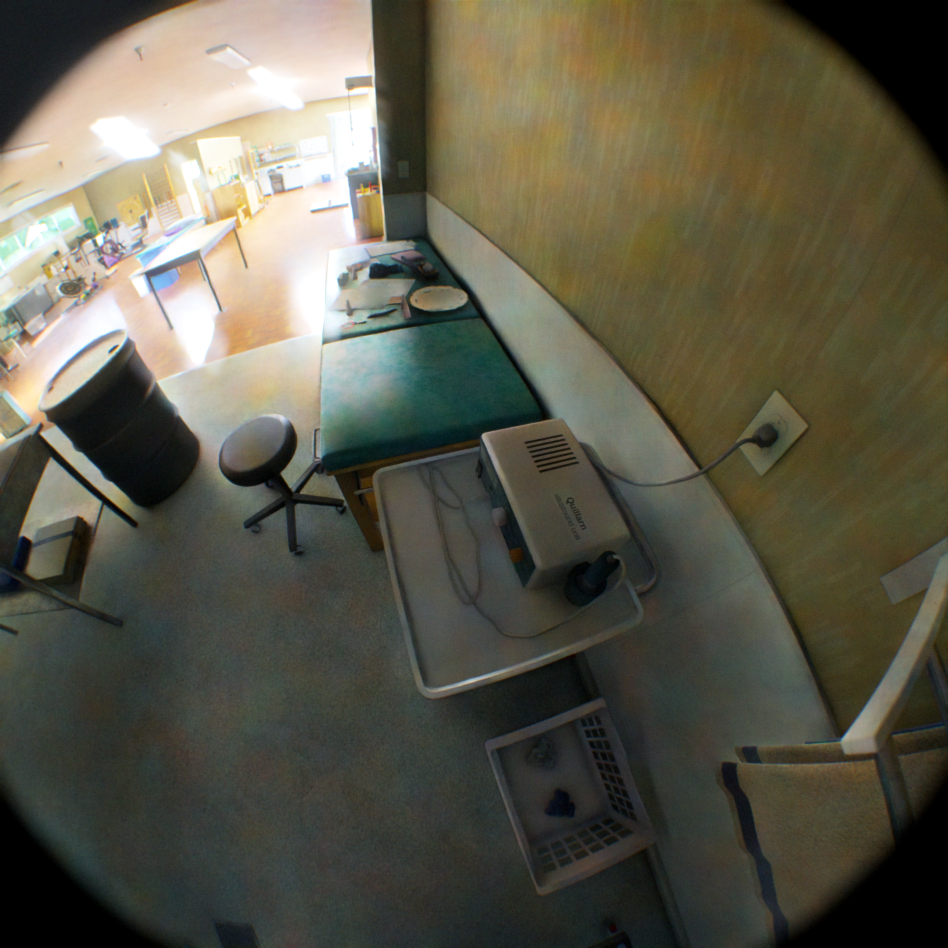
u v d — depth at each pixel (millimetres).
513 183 863
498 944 542
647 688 777
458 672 547
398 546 686
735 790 256
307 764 961
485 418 1015
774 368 352
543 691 1181
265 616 1299
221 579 1374
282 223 5227
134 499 1514
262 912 527
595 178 549
